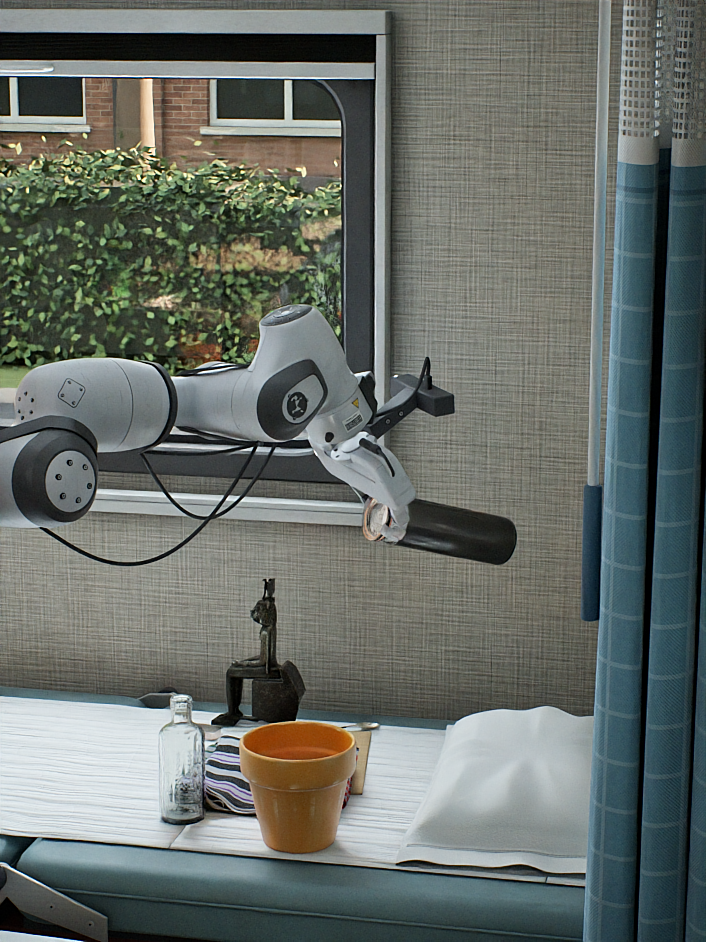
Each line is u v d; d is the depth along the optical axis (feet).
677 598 6.748
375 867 8.482
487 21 9.698
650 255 6.577
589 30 9.607
